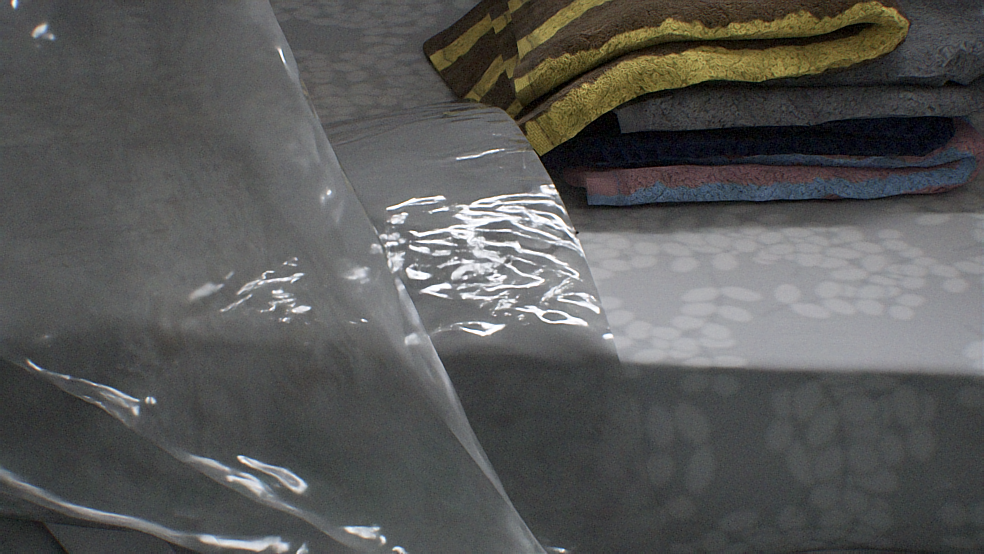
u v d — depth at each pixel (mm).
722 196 869
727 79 857
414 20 1035
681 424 775
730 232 852
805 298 806
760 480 780
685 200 868
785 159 877
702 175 867
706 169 868
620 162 876
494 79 929
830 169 876
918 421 772
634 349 774
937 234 851
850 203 874
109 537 1249
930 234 851
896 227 856
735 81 873
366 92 964
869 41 861
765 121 866
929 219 862
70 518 813
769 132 875
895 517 784
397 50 1004
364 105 952
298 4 1051
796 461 778
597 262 830
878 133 873
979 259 833
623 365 770
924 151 871
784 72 857
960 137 878
